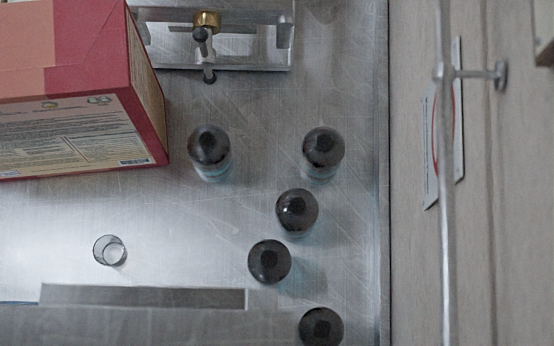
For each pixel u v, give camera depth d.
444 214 0.644
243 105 1.404
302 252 1.348
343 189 1.372
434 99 0.945
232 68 1.393
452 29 0.881
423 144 1.007
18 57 0.984
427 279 0.987
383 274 1.281
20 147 1.184
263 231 1.356
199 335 0.586
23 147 1.186
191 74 1.416
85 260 1.344
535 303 0.584
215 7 1.213
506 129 0.668
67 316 0.588
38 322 0.587
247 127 1.395
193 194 1.369
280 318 0.589
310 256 1.347
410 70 1.149
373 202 1.368
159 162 1.357
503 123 0.677
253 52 1.409
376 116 1.361
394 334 1.235
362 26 1.437
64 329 0.586
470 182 0.784
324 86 1.412
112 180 1.373
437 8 0.684
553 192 0.552
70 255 1.345
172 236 1.353
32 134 1.128
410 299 1.102
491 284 0.701
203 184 1.373
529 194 0.604
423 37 1.054
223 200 1.367
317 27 1.436
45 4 0.999
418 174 1.065
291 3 1.214
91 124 1.111
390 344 1.259
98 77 0.979
